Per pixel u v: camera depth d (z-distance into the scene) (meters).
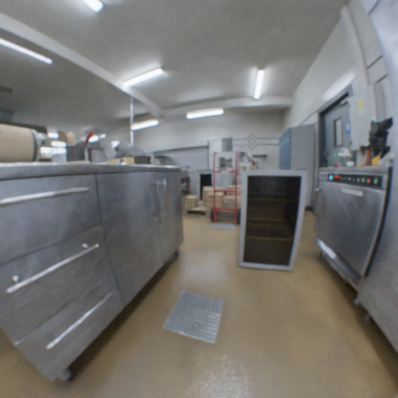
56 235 0.358
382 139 0.543
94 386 0.299
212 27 1.543
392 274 0.336
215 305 0.800
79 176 0.438
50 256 0.333
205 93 3.631
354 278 0.608
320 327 0.517
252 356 0.462
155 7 1.162
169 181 1.091
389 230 0.396
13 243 0.238
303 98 2.749
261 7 1.122
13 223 0.243
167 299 0.845
